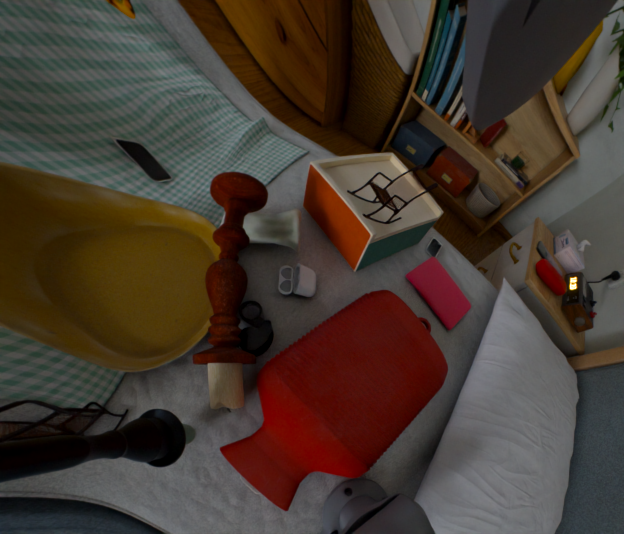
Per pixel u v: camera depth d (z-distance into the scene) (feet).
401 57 2.255
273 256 0.986
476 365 1.323
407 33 2.488
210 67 0.882
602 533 1.179
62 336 0.519
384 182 1.021
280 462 0.782
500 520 1.025
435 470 1.094
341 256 1.151
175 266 0.731
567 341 2.225
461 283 1.549
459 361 1.444
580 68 2.300
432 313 1.388
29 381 0.520
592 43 1.942
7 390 0.507
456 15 2.014
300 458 0.814
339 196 0.858
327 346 0.864
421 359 1.044
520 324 1.385
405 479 1.175
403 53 2.227
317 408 0.813
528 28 0.175
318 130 3.159
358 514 0.814
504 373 1.230
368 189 0.969
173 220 0.692
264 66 2.697
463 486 1.039
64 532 0.539
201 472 0.769
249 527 0.821
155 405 0.708
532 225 2.318
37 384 0.524
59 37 0.673
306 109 2.967
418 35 2.467
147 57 0.767
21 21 0.648
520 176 3.265
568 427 1.394
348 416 0.863
